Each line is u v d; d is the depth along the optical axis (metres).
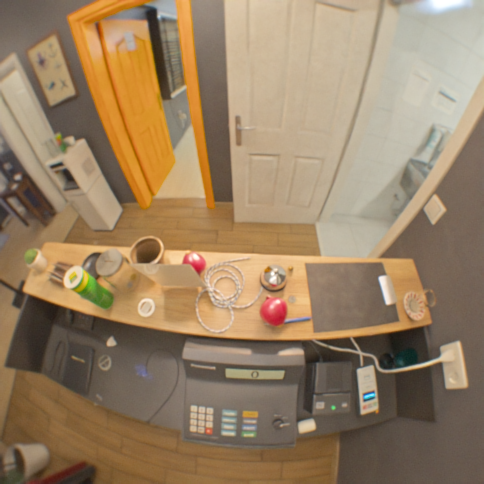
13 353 0.411
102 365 0.614
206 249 1.859
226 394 0.467
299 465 0.811
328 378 0.510
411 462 0.303
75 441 0.763
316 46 0.721
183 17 0.686
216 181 1.875
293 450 0.889
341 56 0.742
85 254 0.649
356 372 0.589
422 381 0.416
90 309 0.524
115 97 1.308
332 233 1.960
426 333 0.473
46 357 0.581
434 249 0.515
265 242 1.900
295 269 0.614
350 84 0.878
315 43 0.709
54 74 0.796
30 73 0.705
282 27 0.652
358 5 0.457
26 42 0.499
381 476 0.386
